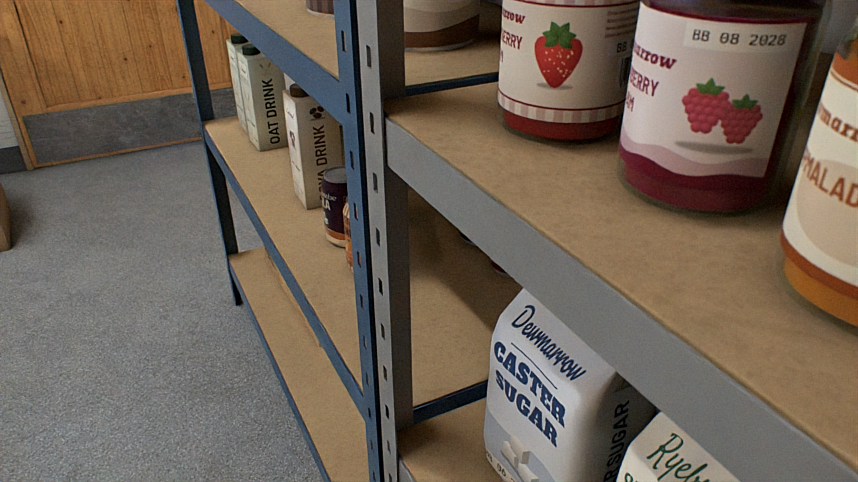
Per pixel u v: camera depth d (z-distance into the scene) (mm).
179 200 2249
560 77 395
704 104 306
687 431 263
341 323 846
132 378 1483
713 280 289
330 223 987
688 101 309
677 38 302
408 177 463
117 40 2413
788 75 297
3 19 2217
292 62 667
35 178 2407
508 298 892
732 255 307
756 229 328
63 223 2111
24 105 2360
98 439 1328
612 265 300
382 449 718
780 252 309
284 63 697
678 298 277
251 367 1513
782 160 402
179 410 1396
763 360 243
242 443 1317
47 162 2479
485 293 902
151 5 2412
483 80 564
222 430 1347
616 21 382
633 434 523
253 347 1575
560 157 407
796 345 250
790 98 312
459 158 406
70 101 2432
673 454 431
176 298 1750
